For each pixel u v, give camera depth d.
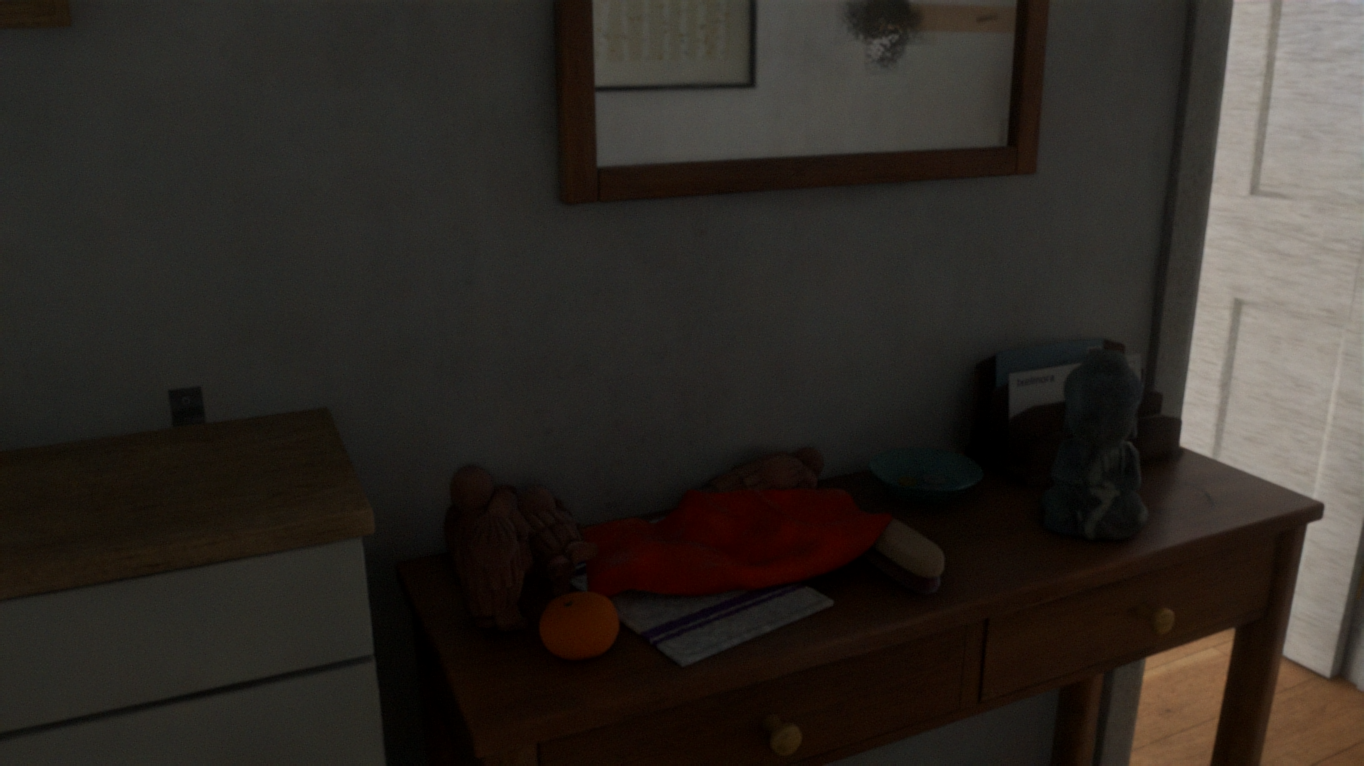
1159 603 1.170
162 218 0.953
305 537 0.790
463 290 1.089
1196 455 1.382
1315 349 2.230
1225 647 2.433
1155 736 2.120
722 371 1.243
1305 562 2.300
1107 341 1.428
